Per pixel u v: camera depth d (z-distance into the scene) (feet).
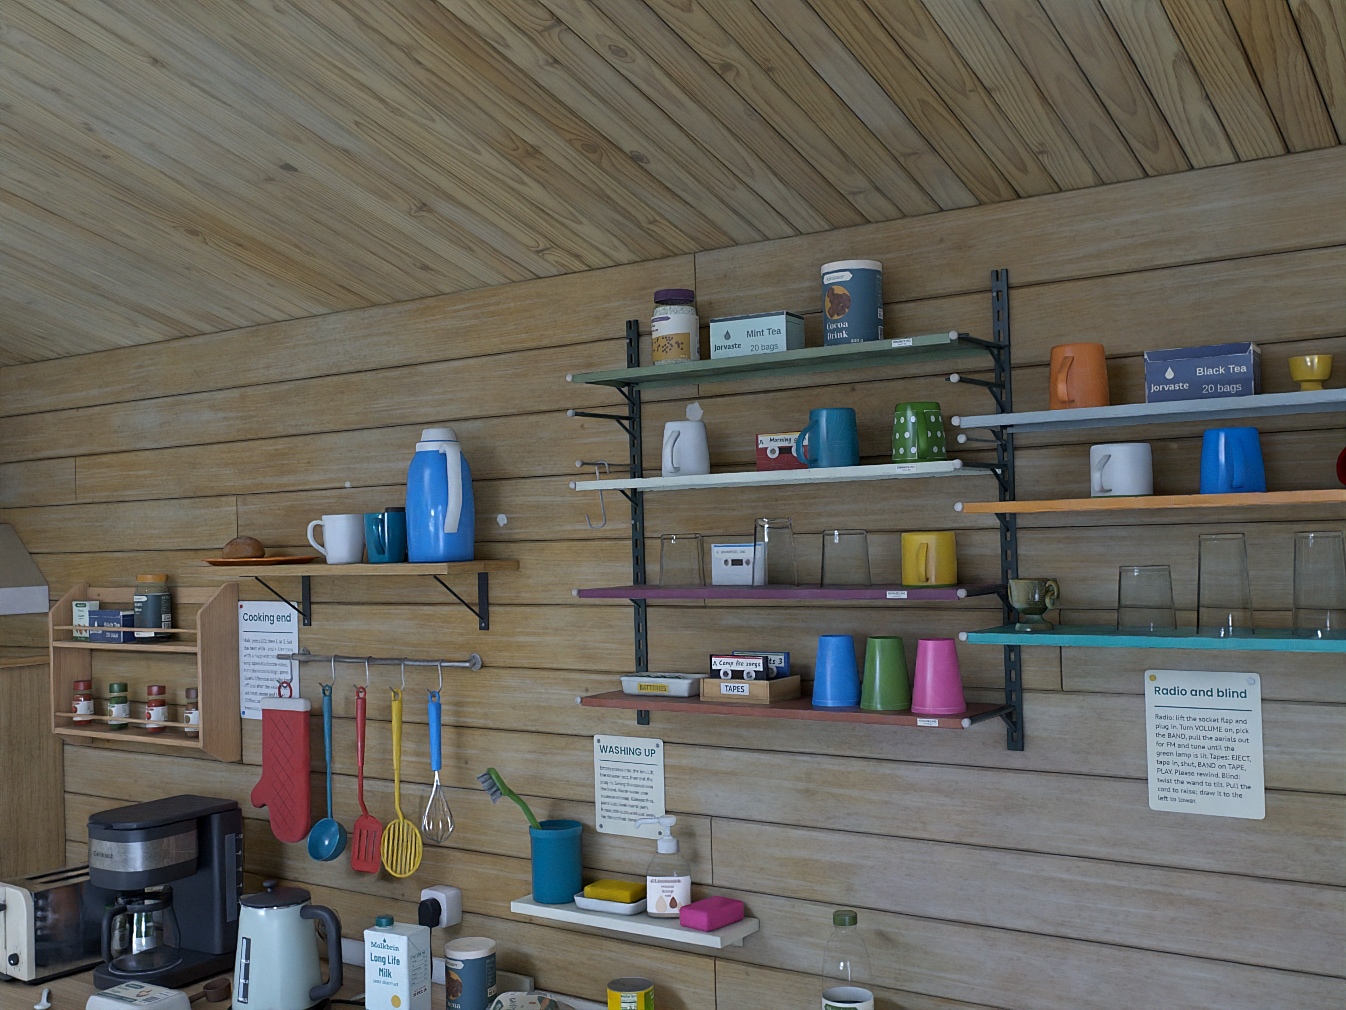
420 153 6.912
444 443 8.121
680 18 5.502
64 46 6.335
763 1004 7.339
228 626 9.721
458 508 7.960
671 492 7.681
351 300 9.009
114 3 5.929
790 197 6.849
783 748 7.272
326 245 8.192
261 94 6.530
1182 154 6.013
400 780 8.896
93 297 9.598
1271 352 5.908
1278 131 5.749
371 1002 7.667
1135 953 6.230
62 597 10.669
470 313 8.543
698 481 6.880
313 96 6.487
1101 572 6.321
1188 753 6.095
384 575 8.968
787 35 5.522
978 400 6.659
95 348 10.733
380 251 8.167
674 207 7.116
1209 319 6.052
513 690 8.340
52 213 8.254
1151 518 6.193
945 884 6.753
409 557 8.147
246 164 7.275
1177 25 5.140
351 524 8.621
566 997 8.086
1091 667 6.345
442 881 8.670
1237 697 5.978
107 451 10.712
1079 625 6.321
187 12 5.926
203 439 10.031
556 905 7.721
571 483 7.317
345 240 8.075
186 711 9.753
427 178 7.161
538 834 7.758
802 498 7.208
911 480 6.857
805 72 5.761
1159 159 6.065
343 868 9.184
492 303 8.439
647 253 7.706
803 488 7.205
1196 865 6.080
